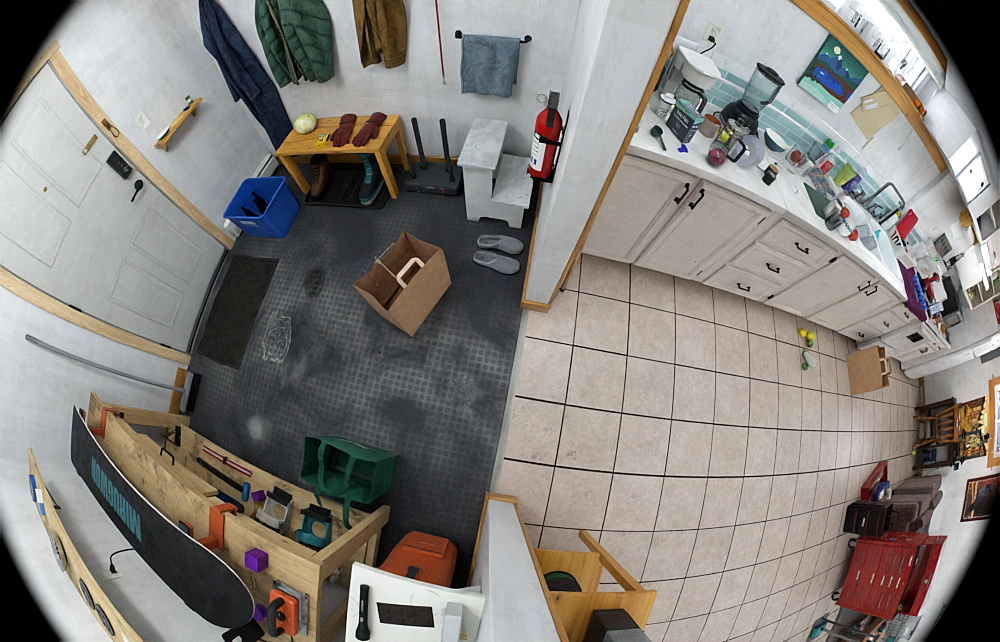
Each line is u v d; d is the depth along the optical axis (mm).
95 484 417
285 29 813
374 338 1614
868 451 1335
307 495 1190
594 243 1555
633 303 1700
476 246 1788
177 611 376
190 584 395
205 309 1649
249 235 1826
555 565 1017
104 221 698
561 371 1578
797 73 645
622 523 1339
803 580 1066
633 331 1649
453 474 1417
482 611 508
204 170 1330
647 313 1683
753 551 1220
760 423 1480
